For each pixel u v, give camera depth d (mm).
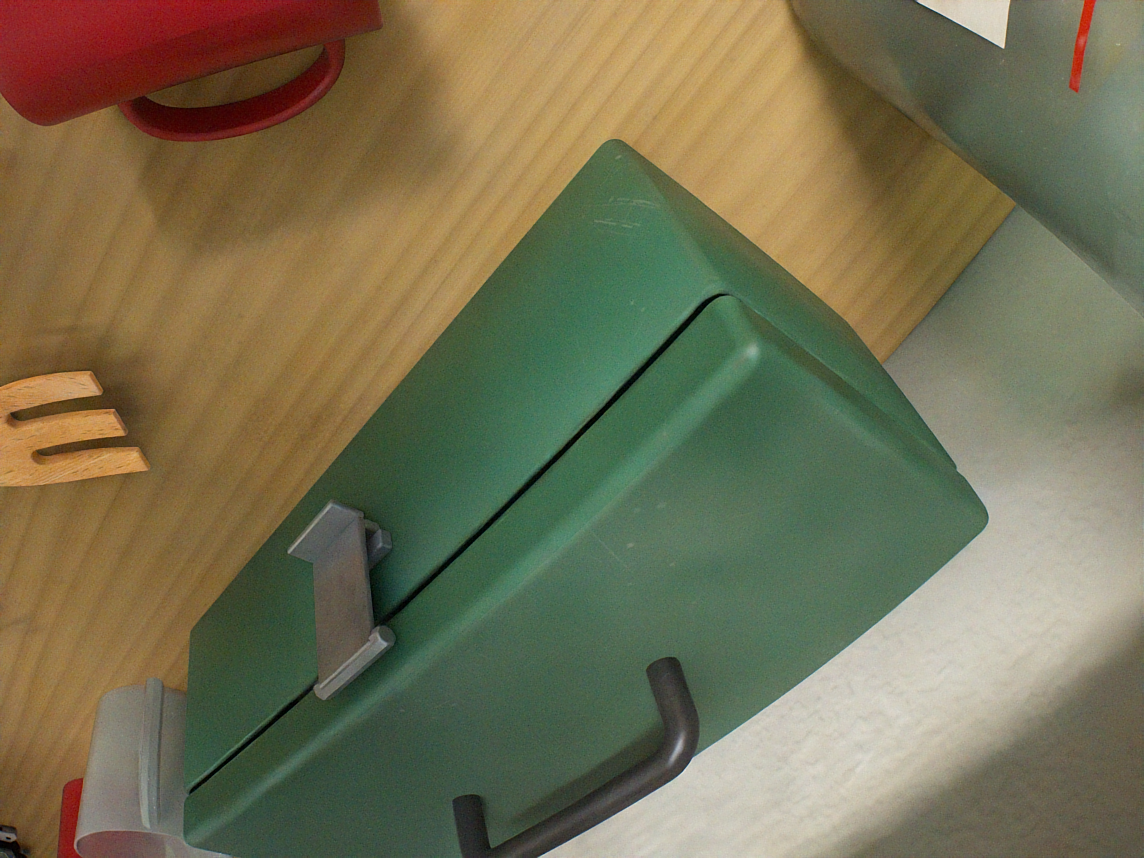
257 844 325
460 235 322
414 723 273
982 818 246
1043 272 331
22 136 273
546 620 249
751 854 328
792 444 222
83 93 202
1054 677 252
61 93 198
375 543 298
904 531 258
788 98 309
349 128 293
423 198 312
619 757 313
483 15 277
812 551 253
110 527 380
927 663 306
